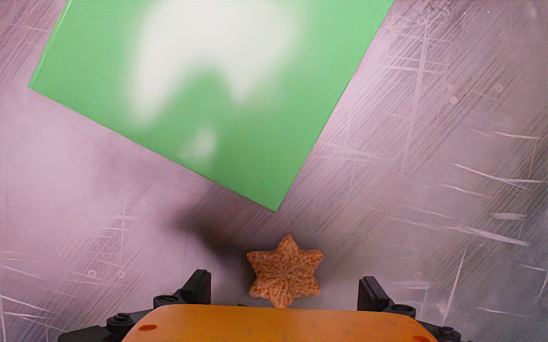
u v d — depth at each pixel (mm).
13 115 259
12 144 263
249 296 294
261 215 283
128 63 247
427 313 306
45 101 259
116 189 274
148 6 241
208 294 220
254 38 248
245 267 290
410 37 263
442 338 160
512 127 280
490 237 296
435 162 282
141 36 244
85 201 274
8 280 283
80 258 282
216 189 277
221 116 257
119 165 270
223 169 264
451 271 300
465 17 262
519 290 308
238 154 263
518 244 299
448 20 262
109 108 252
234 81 253
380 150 278
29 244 278
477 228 294
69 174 270
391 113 273
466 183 286
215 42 248
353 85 268
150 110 254
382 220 288
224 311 148
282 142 263
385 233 290
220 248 286
